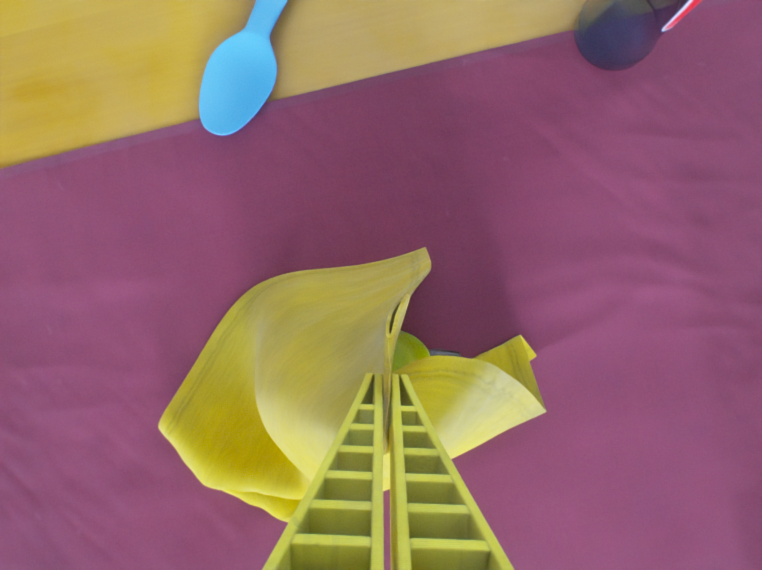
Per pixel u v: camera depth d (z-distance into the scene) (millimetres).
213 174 296
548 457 288
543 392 290
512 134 299
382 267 275
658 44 303
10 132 298
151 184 296
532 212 296
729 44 304
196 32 302
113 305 291
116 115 299
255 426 284
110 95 300
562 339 292
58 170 296
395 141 298
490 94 301
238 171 297
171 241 294
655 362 292
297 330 233
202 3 304
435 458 113
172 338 291
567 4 305
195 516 285
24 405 288
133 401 288
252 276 293
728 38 304
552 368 291
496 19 304
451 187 297
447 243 295
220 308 292
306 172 297
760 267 296
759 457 289
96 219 294
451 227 296
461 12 304
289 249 294
